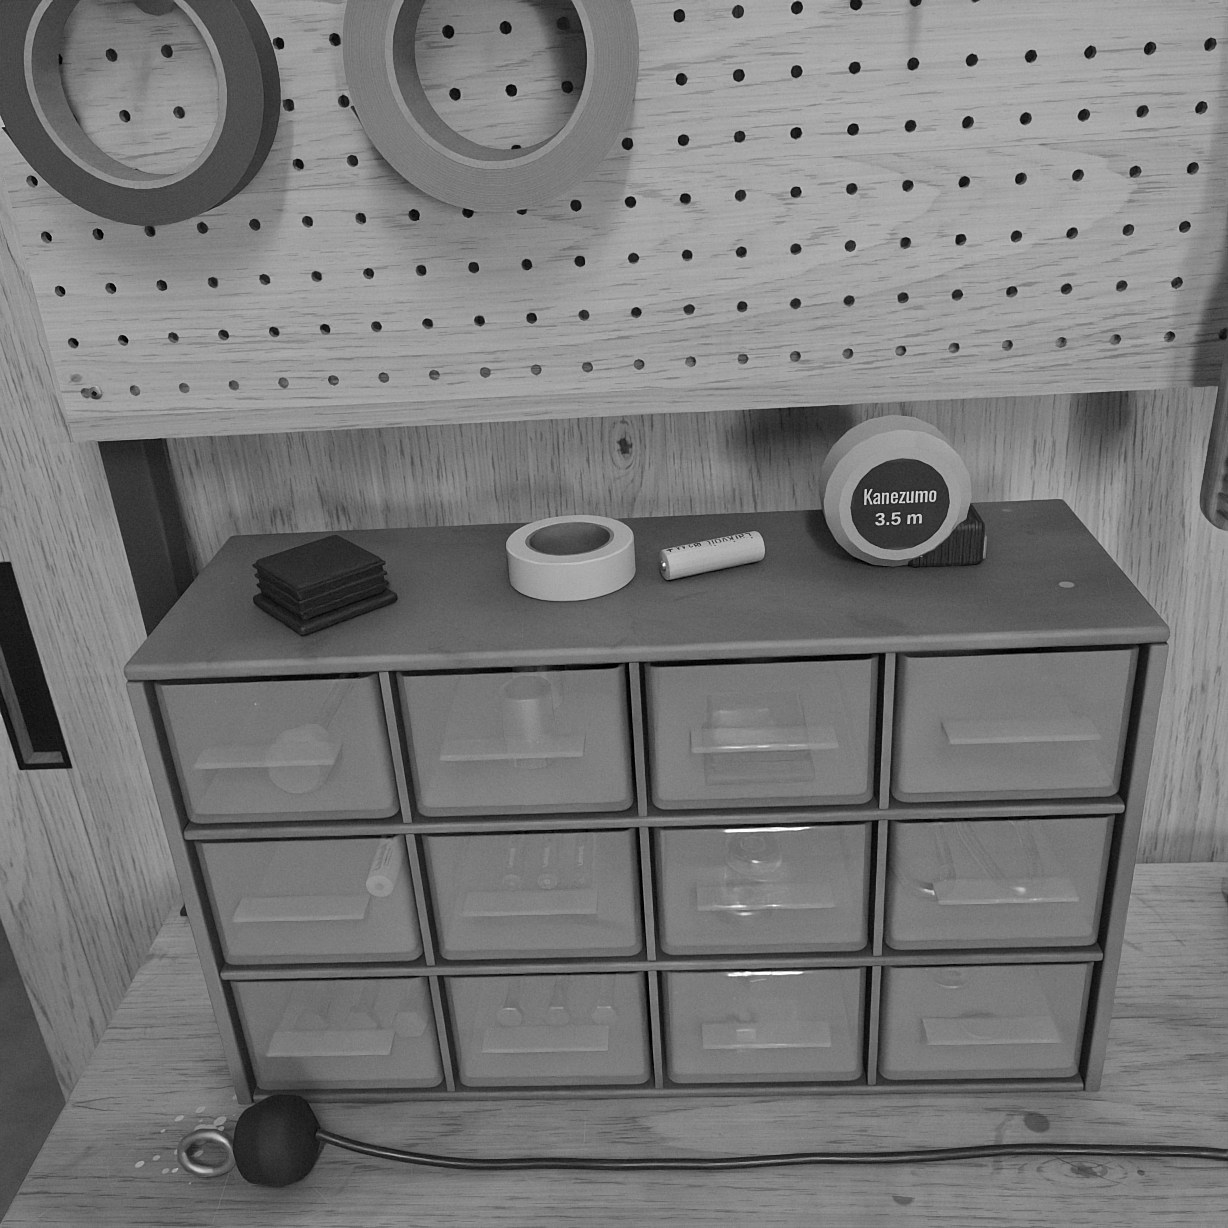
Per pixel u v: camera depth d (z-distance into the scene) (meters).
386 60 0.479
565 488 0.707
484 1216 0.571
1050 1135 0.592
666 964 0.587
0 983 1.994
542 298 0.581
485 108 0.545
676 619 0.533
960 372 0.589
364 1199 0.583
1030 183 0.550
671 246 0.568
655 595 0.557
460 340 0.591
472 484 0.708
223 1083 0.654
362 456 0.703
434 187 0.500
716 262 0.571
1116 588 0.534
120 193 0.516
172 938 0.763
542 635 0.528
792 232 0.564
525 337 0.590
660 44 0.531
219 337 0.595
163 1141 0.622
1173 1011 0.658
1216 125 0.537
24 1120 1.734
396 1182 0.591
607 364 0.594
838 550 0.589
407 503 0.715
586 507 0.712
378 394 0.605
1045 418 0.679
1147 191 0.550
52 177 0.515
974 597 0.535
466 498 0.712
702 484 0.703
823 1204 0.566
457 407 0.606
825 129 0.544
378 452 0.702
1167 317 0.574
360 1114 0.629
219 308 0.589
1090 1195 0.561
